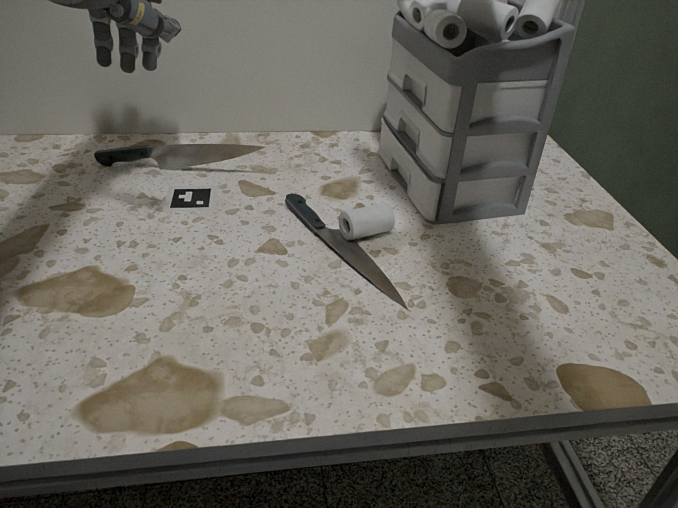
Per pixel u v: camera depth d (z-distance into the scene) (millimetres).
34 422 548
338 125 1145
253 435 549
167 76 1037
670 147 1420
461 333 682
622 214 936
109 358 620
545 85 799
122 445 533
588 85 1279
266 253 795
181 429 550
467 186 870
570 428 639
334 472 1301
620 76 1278
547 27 750
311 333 669
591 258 827
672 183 1492
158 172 971
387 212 826
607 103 1315
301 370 621
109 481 563
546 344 674
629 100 1319
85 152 1017
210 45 1015
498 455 1361
